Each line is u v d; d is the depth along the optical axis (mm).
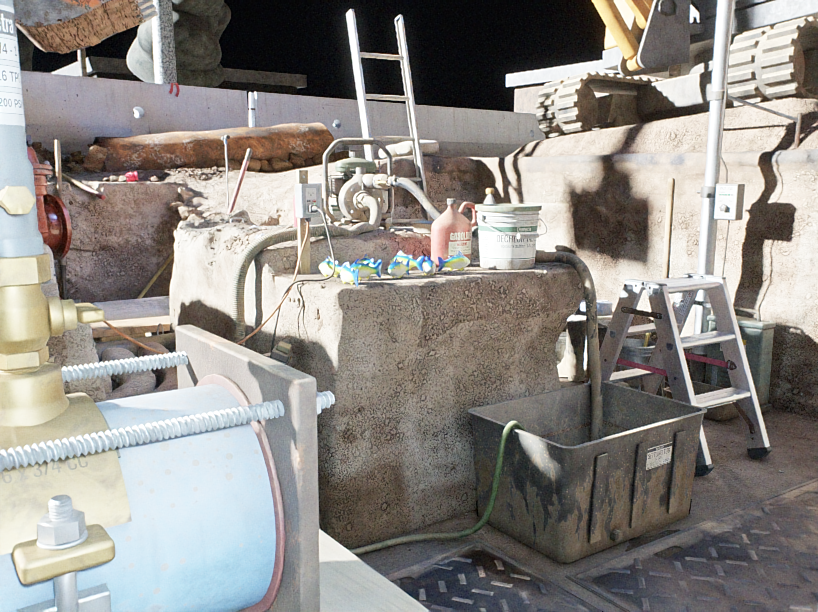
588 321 3109
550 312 3109
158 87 8435
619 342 3546
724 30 4117
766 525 2823
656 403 2995
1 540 461
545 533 2575
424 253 3298
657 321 3359
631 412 3092
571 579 2441
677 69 5508
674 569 2506
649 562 2549
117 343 3653
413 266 3053
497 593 2357
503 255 3054
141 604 518
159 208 6615
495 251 3063
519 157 5817
